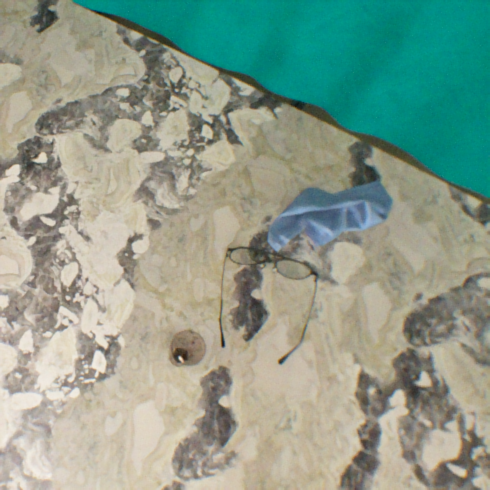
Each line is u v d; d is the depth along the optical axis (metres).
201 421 0.723
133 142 0.940
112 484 0.688
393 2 0.745
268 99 0.983
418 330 0.776
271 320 0.788
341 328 0.780
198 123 0.958
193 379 0.750
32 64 1.028
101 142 0.941
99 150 0.933
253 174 0.907
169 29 1.037
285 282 0.815
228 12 0.916
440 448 0.699
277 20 0.878
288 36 0.880
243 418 0.724
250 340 0.774
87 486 0.687
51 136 0.948
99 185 0.900
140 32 2.020
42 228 0.864
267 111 0.970
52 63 1.029
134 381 0.750
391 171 0.907
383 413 0.722
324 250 0.839
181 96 0.988
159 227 0.862
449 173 0.886
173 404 0.734
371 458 0.695
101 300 0.806
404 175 0.903
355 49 0.841
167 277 0.822
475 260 0.827
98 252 0.843
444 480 0.680
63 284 0.819
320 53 0.877
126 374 0.754
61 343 0.776
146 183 0.901
